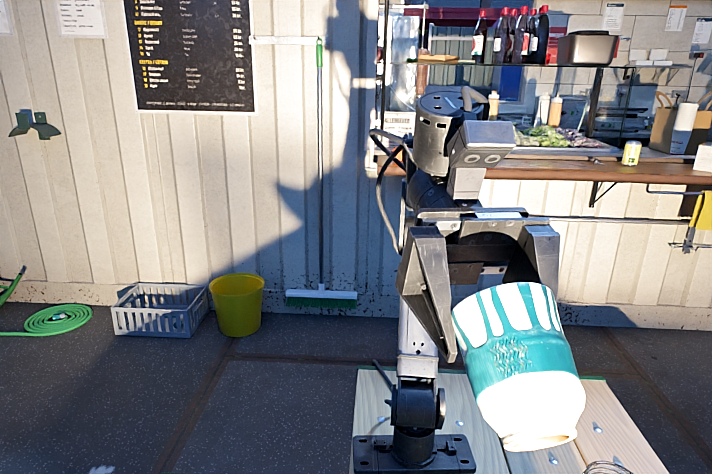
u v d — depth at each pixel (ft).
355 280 8.888
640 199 8.136
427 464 2.425
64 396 6.788
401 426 2.435
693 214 7.369
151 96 7.915
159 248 8.900
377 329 8.657
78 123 8.145
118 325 8.633
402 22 13.175
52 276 9.182
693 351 8.155
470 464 2.443
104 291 9.211
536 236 1.300
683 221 8.226
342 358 7.783
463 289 8.881
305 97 7.855
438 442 2.583
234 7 7.388
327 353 7.910
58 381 7.102
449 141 1.403
